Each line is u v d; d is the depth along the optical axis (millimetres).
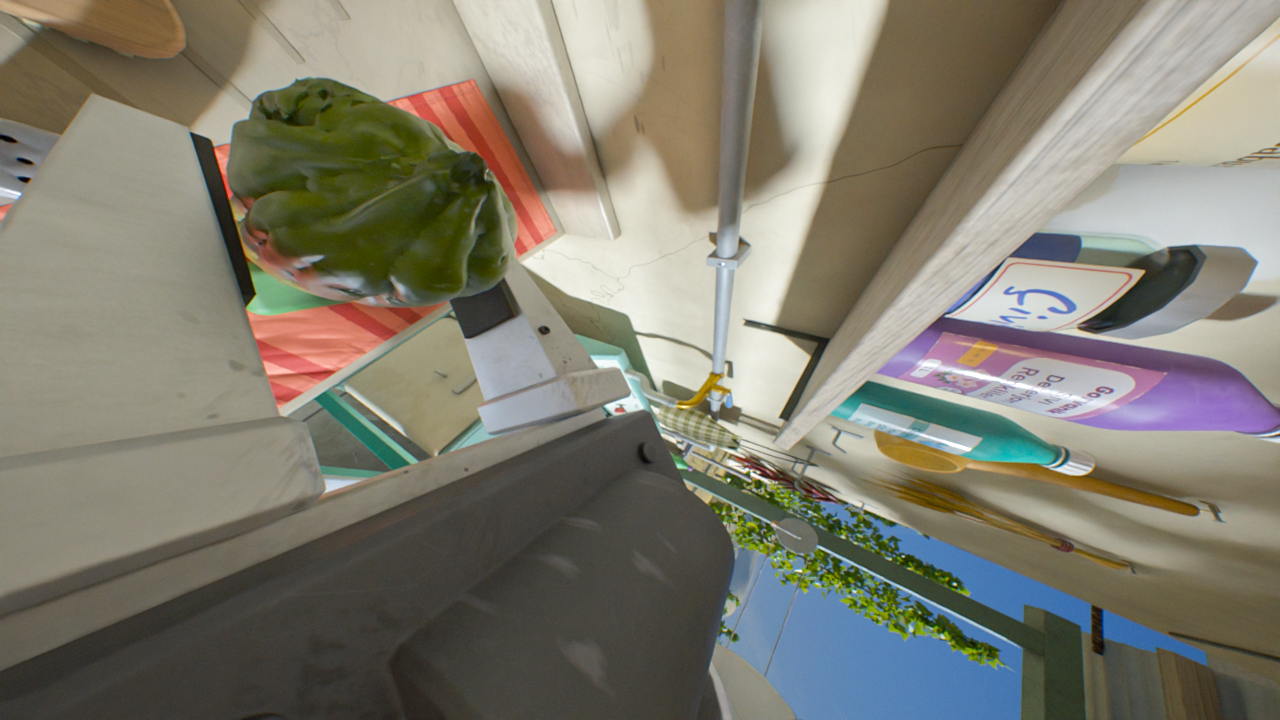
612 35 266
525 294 78
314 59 239
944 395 455
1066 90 82
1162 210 207
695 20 234
